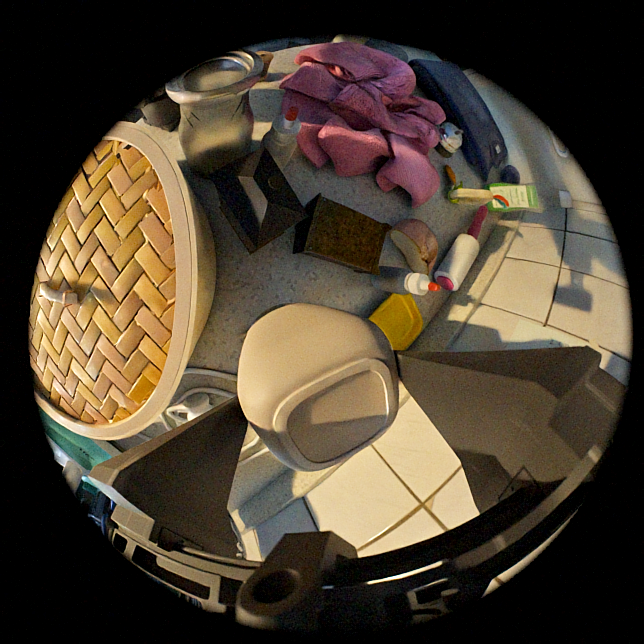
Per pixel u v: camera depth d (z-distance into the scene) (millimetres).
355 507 228
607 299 114
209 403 231
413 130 166
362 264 212
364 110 137
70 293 59
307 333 82
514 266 297
